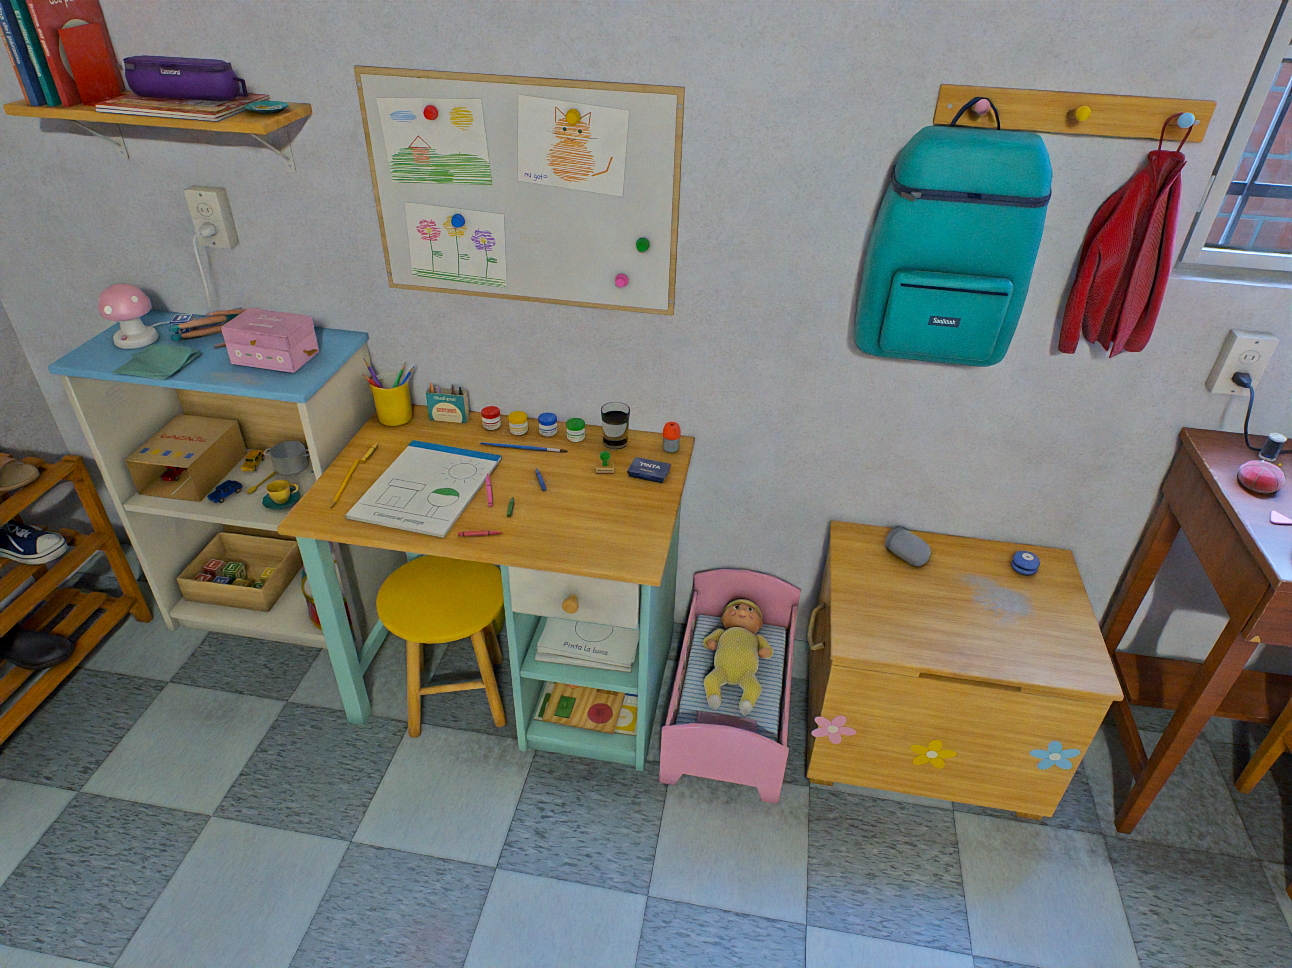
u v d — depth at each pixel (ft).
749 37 4.579
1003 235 4.388
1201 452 5.119
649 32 4.648
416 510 5.249
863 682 5.267
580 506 5.377
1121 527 5.945
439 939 5.044
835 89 4.654
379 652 6.863
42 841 5.474
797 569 6.665
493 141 5.092
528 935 5.077
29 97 4.899
